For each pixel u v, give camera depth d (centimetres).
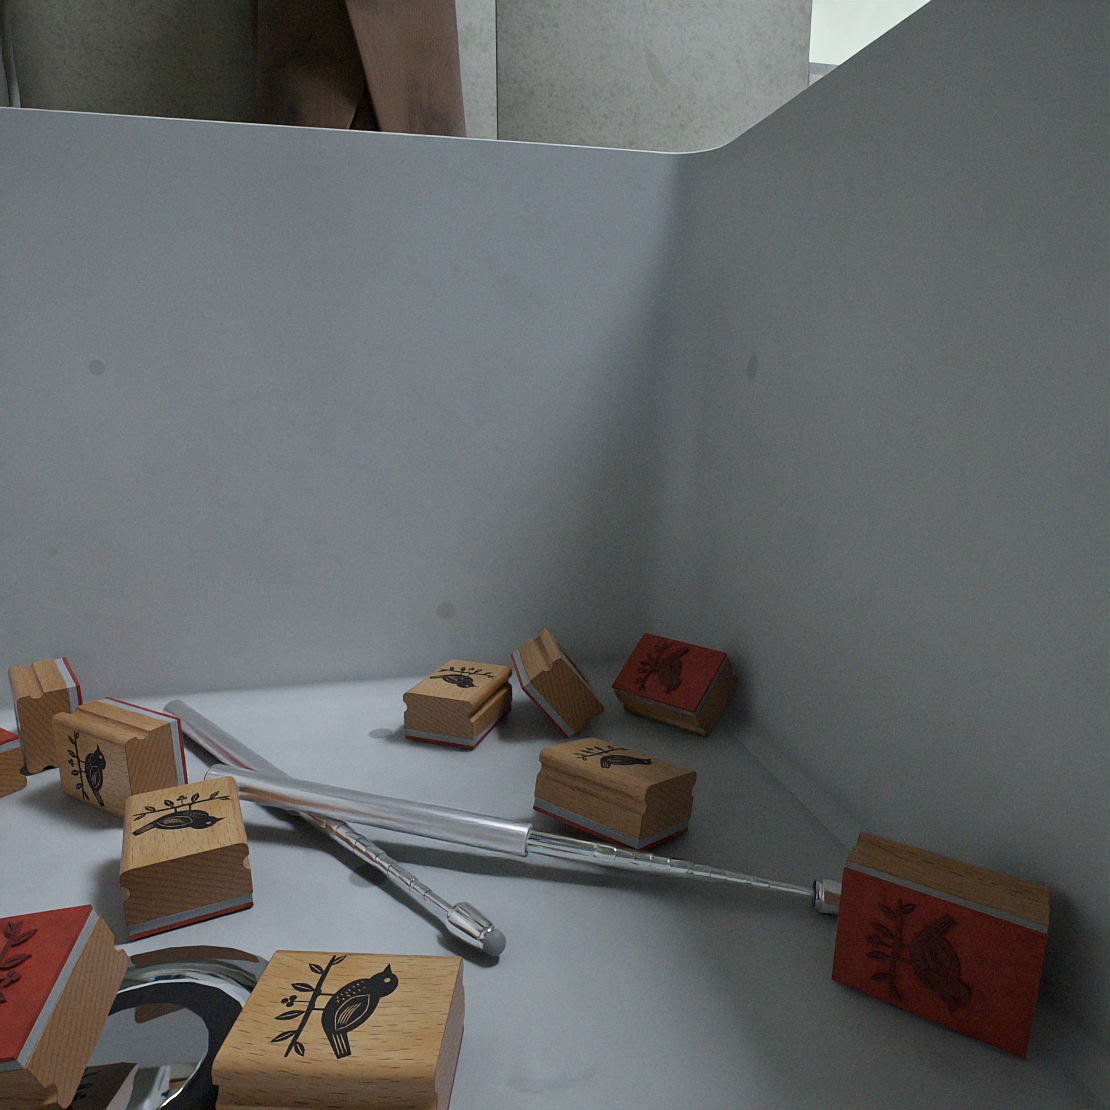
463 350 43.2
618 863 26.9
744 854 29.0
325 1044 17.4
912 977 21.1
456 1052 19.4
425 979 19.4
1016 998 19.7
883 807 28.5
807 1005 21.8
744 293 40.1
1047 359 21.6
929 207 26.4
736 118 104.7
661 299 45.2
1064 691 21.0
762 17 102.6
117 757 30.2
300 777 34.7
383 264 41.6
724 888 27.0
